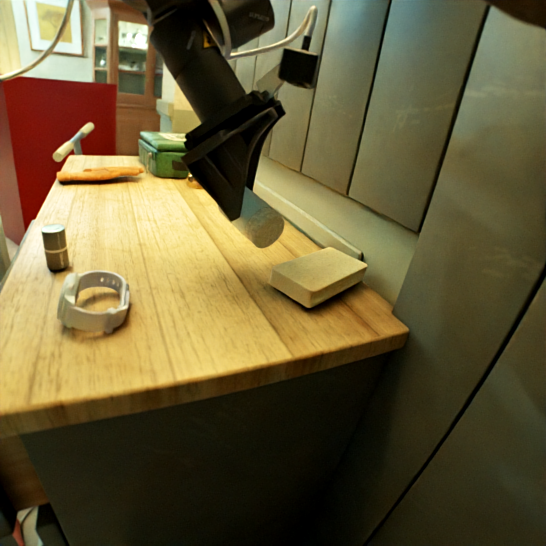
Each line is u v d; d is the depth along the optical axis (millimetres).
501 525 264
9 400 201
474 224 281
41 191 1832
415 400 355
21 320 273
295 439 391
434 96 303
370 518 430
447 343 315
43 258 373
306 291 349
